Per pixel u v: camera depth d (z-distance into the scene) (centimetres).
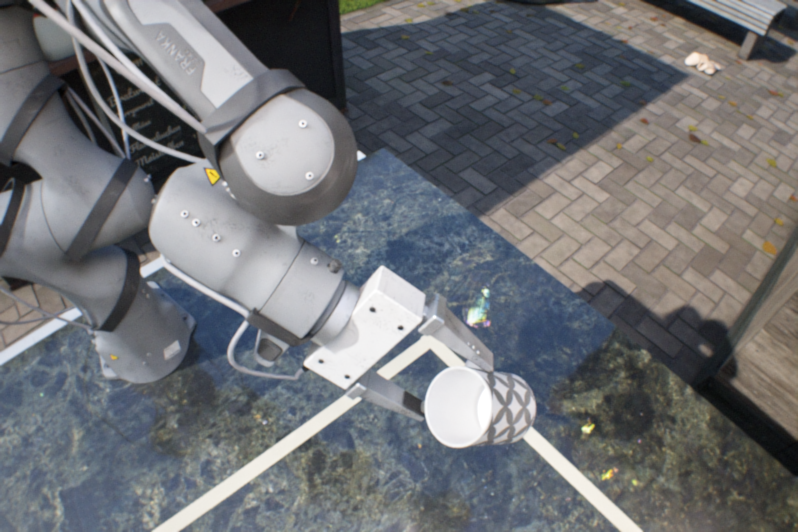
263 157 33.8
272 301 43.6
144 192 60.6
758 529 66.9
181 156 47.5
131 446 75.3
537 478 73.5
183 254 41.7
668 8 414.6
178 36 33.3
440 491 72.4
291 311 44.1
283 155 33.8
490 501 71.4
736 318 202.4
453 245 102.2
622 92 312.6
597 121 289.5
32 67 49.0
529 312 92.2
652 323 200.4
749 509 69.0
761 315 150.8
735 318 202.4
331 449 76.2
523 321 91.0
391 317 46.1
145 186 61.0
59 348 85.9
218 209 41.9
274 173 34.0
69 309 85.0
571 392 82.3
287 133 33.8
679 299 208.3
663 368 84.9
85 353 85.5
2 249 53.8
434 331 47.2
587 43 355.1
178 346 84.2
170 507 69.7
